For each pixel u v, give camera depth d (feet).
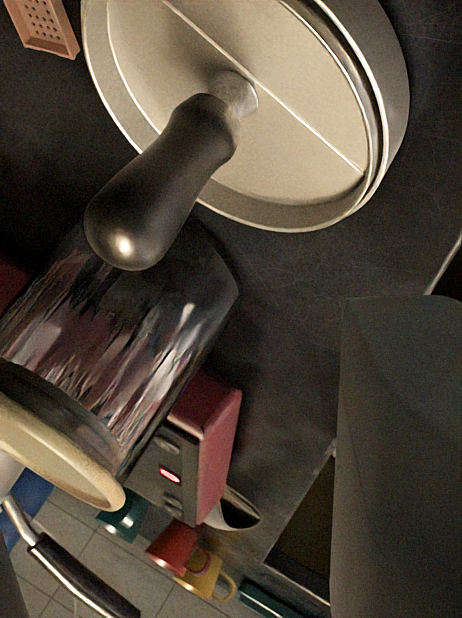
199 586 3.684
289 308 1.242
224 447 1.752
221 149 0.745
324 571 4.856
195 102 0.741
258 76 0.767
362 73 0.663
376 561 0.238
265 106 0.794
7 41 1.054
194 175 0.718
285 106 0.778
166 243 0.695
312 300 1.179
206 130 0.731
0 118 1.252
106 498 1.139
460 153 0.769
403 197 0.870
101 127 1.103
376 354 0.225
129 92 0.908
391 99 0.692
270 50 0.729
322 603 3.280
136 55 0.846
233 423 1.655
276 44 0.718
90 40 0.816
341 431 0.308
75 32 0.954
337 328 1.208
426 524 0.200
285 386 1.521
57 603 4.632
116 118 0.902
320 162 0.819
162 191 0.685
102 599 2.017
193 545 3.575
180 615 4.644
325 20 0.637
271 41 0.718
